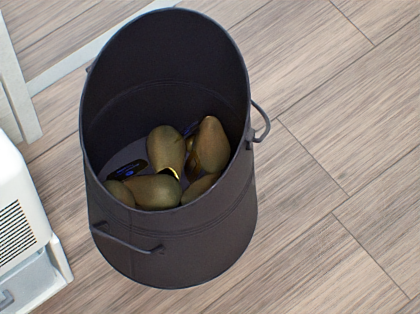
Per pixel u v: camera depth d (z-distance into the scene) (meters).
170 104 1.553
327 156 1.644
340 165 1.637
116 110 1.496
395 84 1.706
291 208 1.602
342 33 1.751
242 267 1.557
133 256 1.458
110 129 1.537
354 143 1.655
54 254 1.393
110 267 1.555
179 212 1.308
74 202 1.604
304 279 1.549
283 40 1.744
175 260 1.444
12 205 1.180
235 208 1.396
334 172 1.631
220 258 1.497
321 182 1.623
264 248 1.571
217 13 1.768
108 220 1.403
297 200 1.608
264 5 1.777
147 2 1.777
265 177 1.626
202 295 1.536
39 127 1.627
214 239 1.424
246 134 1.272
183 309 1.526
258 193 1.613
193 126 1.553
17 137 1.633
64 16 1.763
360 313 1.526
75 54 1.726
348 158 1.643
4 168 1.117
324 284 1.546
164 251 1.409
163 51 1.381
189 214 1.320
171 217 1.318
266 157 1.642
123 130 1.583
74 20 1.759
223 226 1.408
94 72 1.319
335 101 1.690
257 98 1.692
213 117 1.533
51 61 1.721
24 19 1.759
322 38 1.746
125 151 1.644
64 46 1.735
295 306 1.530
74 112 1.677
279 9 1.773
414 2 1.781
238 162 1.297
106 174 1.626
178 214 1.313
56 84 1.701
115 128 1.551
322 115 1.678
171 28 1.317
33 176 1.624
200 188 1.552
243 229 1.495
